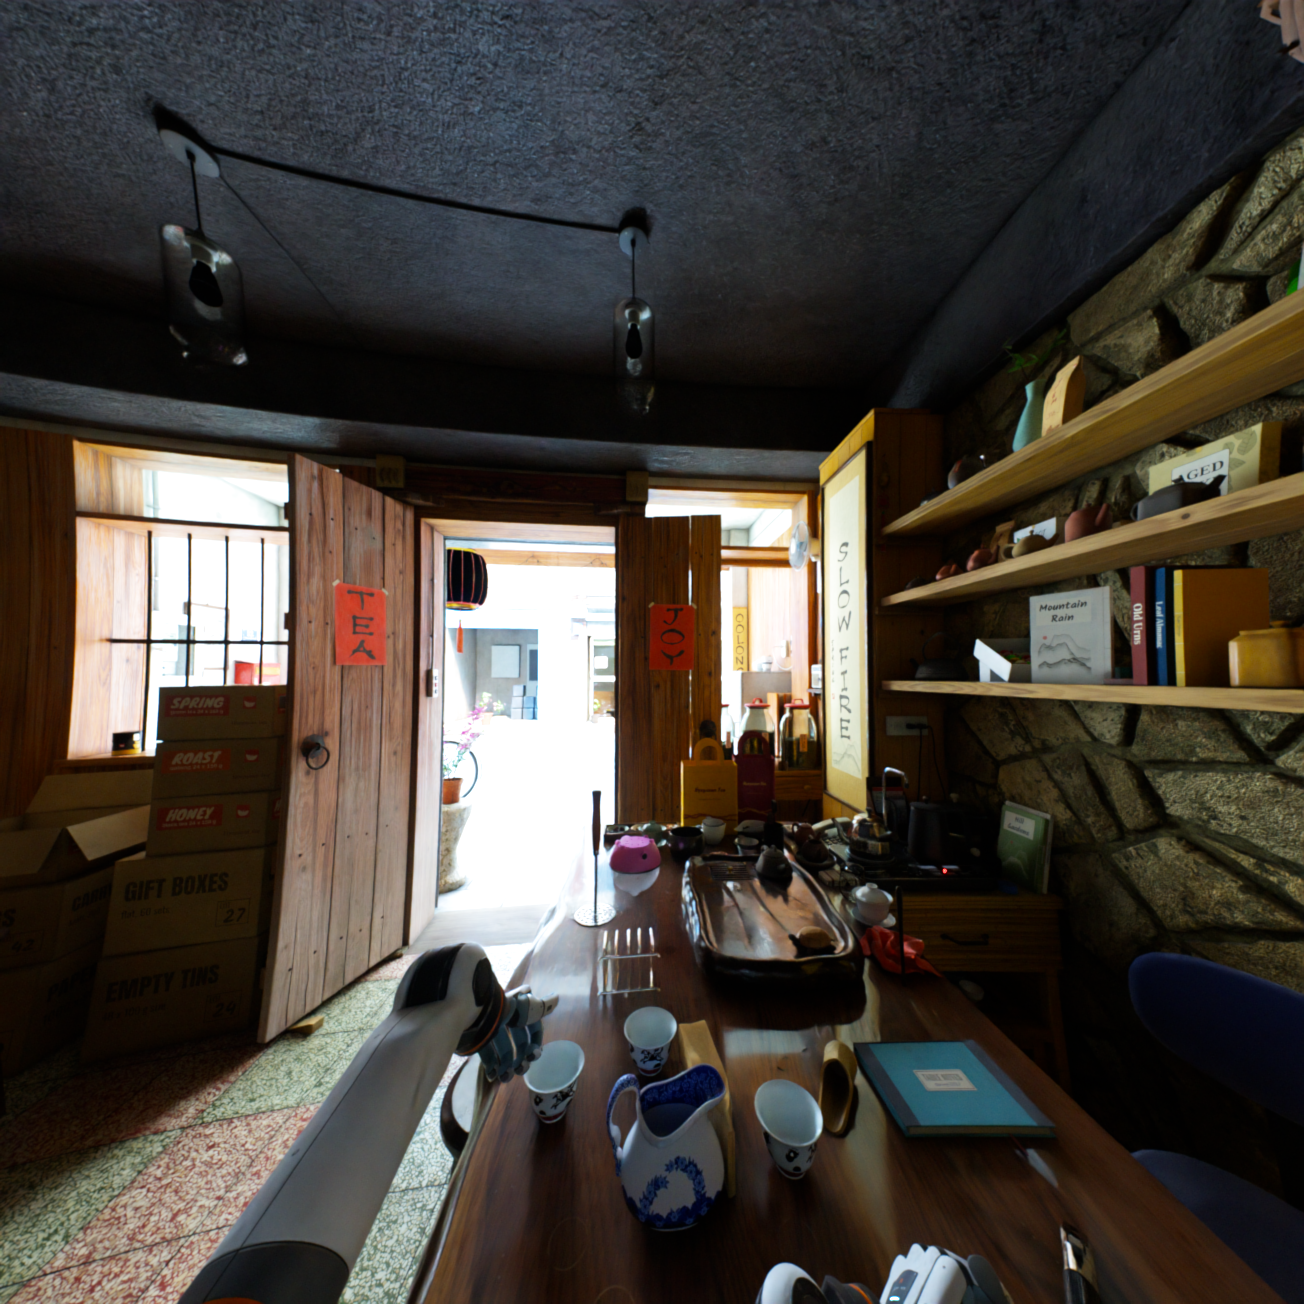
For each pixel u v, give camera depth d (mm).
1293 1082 996
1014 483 1455
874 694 1953
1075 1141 702
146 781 2435
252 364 2233
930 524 1812
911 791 1955
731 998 921
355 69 1323
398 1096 368
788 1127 664
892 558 1978
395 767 2460
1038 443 1267
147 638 2630
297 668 2014
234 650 4025
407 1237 1342
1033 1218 610
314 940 2102
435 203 1596
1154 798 1288
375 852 2365
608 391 2398
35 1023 2057
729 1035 832
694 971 999
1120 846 1359
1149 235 1313
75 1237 1476
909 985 975
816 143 1433
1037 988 1550
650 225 1642
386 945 2434
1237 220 1201
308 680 2054
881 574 1971
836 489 2289
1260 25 1160
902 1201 609
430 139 1441
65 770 2462
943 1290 425
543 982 970
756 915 1130
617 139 1415
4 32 1395
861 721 2037
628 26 1215
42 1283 1399
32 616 2471
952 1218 599
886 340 2184
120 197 1723
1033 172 1562
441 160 1488
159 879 2074
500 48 1259
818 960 943
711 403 2453
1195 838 1217
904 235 1708
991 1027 882
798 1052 802
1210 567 1034
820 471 2500
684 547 2675
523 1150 655
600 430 2387
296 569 2019
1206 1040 1058
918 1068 768
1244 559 1133
